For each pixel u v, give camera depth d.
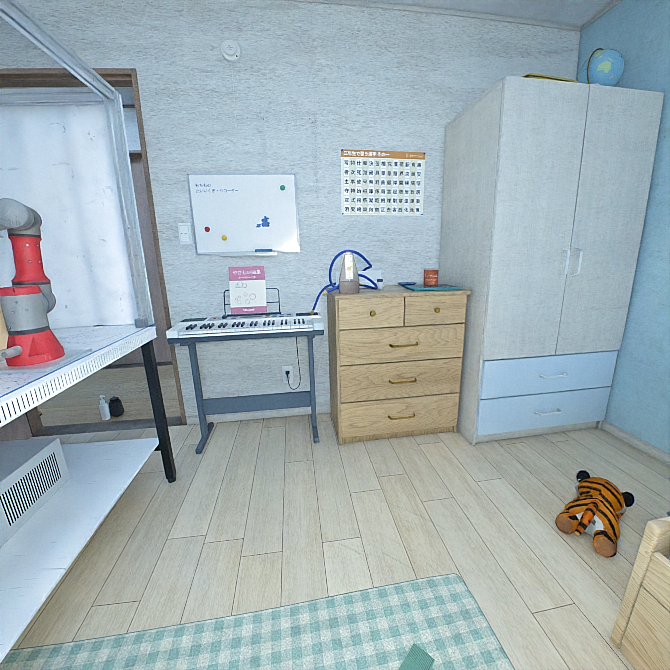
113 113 1.140
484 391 1.669
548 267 1.551
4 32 1.451
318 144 1.785
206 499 1.409
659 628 0.700
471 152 1.600
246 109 1.691
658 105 1.435
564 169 1.444
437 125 1.850
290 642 0.860
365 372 1.695
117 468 1.270
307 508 1.349
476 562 1.083
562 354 1.703
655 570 0.711
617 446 1.700
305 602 0.968
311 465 1.632
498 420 1.727
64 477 1.178
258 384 2.072
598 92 1.381
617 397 1.783
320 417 2.122
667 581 0.685
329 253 1.939
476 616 0.911
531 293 1.571
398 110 1.801
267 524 1.269
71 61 0.899
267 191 1.788
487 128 1.457
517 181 1.426
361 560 1.106
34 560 0.863
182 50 1.584
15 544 0.913
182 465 1.648
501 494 1.394
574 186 1.471
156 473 1.587
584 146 1.432
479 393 1.690
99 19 1.499
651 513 1.247
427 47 1.742
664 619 0.690
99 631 0.886
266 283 1.927
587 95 1.378
